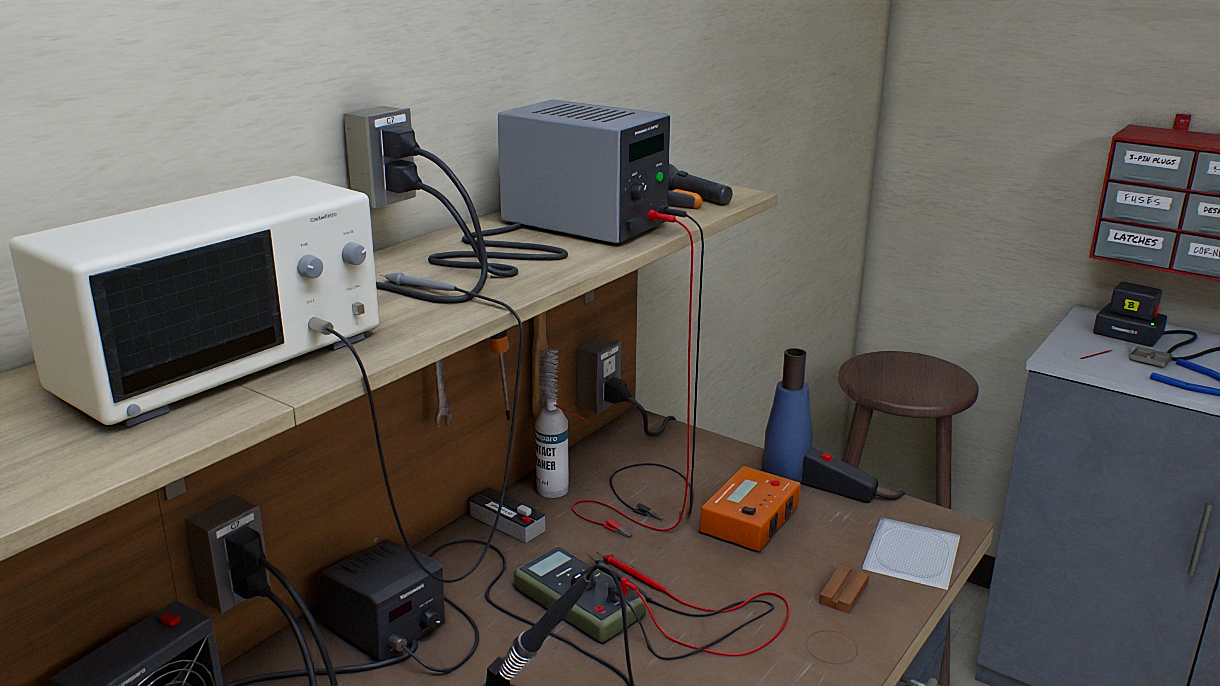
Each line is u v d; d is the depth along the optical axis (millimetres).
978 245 2664
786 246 2428
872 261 2850
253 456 1261
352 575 1324
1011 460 2792
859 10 2454
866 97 2609
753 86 2119
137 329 882
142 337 887
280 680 1278
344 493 1401
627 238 1397
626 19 1714
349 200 1027
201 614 1127
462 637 1356
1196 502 2132
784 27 2169
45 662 1099
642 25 1754
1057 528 2326
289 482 1317
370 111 1288
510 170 1443
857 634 1367
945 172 2655
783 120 2264
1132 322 2326
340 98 1274
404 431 1469
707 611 1409
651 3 1761
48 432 898
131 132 1067
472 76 1452
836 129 2505
